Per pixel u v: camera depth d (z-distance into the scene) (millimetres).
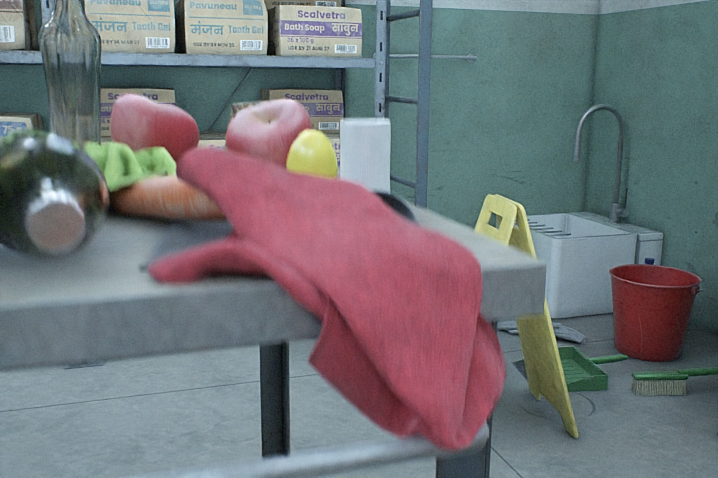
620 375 2315
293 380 2251
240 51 2346
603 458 1805
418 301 416
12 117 2179
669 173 2883
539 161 3311
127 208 582
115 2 2191
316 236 443
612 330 2732
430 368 406
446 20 3037
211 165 474
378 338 397
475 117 3167
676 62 2814
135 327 387
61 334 376
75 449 1822
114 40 2211
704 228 2725
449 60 3077
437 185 3176
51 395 2128
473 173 3219
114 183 592
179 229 534
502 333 2687
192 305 394
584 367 2351
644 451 1841
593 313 2901
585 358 2342
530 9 3146
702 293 2753
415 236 446
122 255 464
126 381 2231
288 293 410
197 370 2320
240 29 2331
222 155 482
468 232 545
